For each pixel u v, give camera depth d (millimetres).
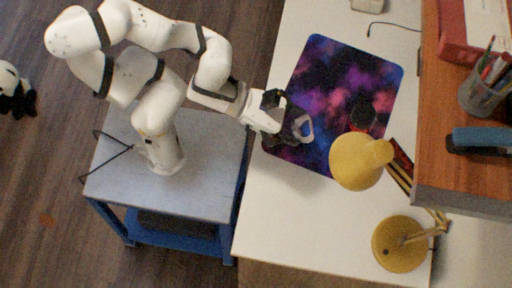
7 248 2099
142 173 1488
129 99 1203
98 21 1014
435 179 864
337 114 1548
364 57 1634
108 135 1527
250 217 1419
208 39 1219
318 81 1592
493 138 837
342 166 1084
